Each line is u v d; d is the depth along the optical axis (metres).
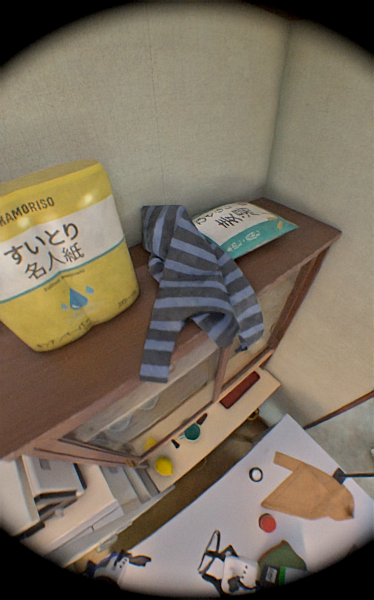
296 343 0.967
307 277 0.721
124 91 0.311
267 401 1.497
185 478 1.505
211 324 0.337
